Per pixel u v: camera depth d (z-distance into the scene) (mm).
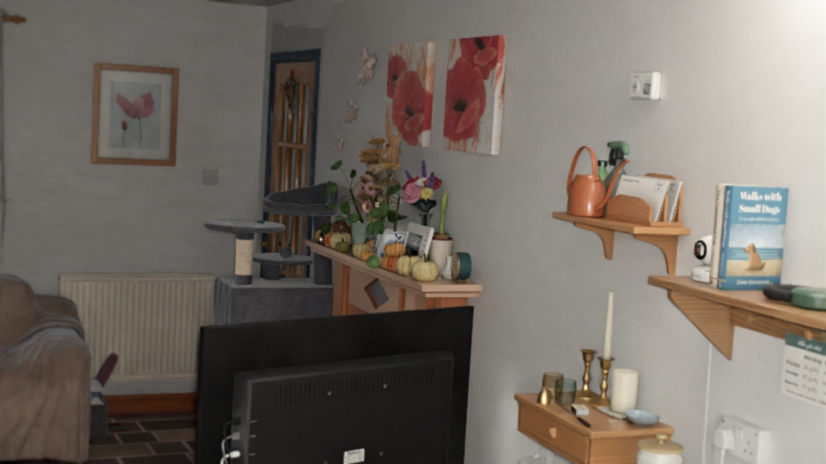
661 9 3220
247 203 6898
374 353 3521
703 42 3047
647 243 3263
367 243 4773
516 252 3965
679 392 3116
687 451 3080
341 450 3421
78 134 6500
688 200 3094
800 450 2692
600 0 3507
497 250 4093
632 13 3350
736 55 2924
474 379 4242
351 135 5469
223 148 6810
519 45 3970
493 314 4113
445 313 3686
